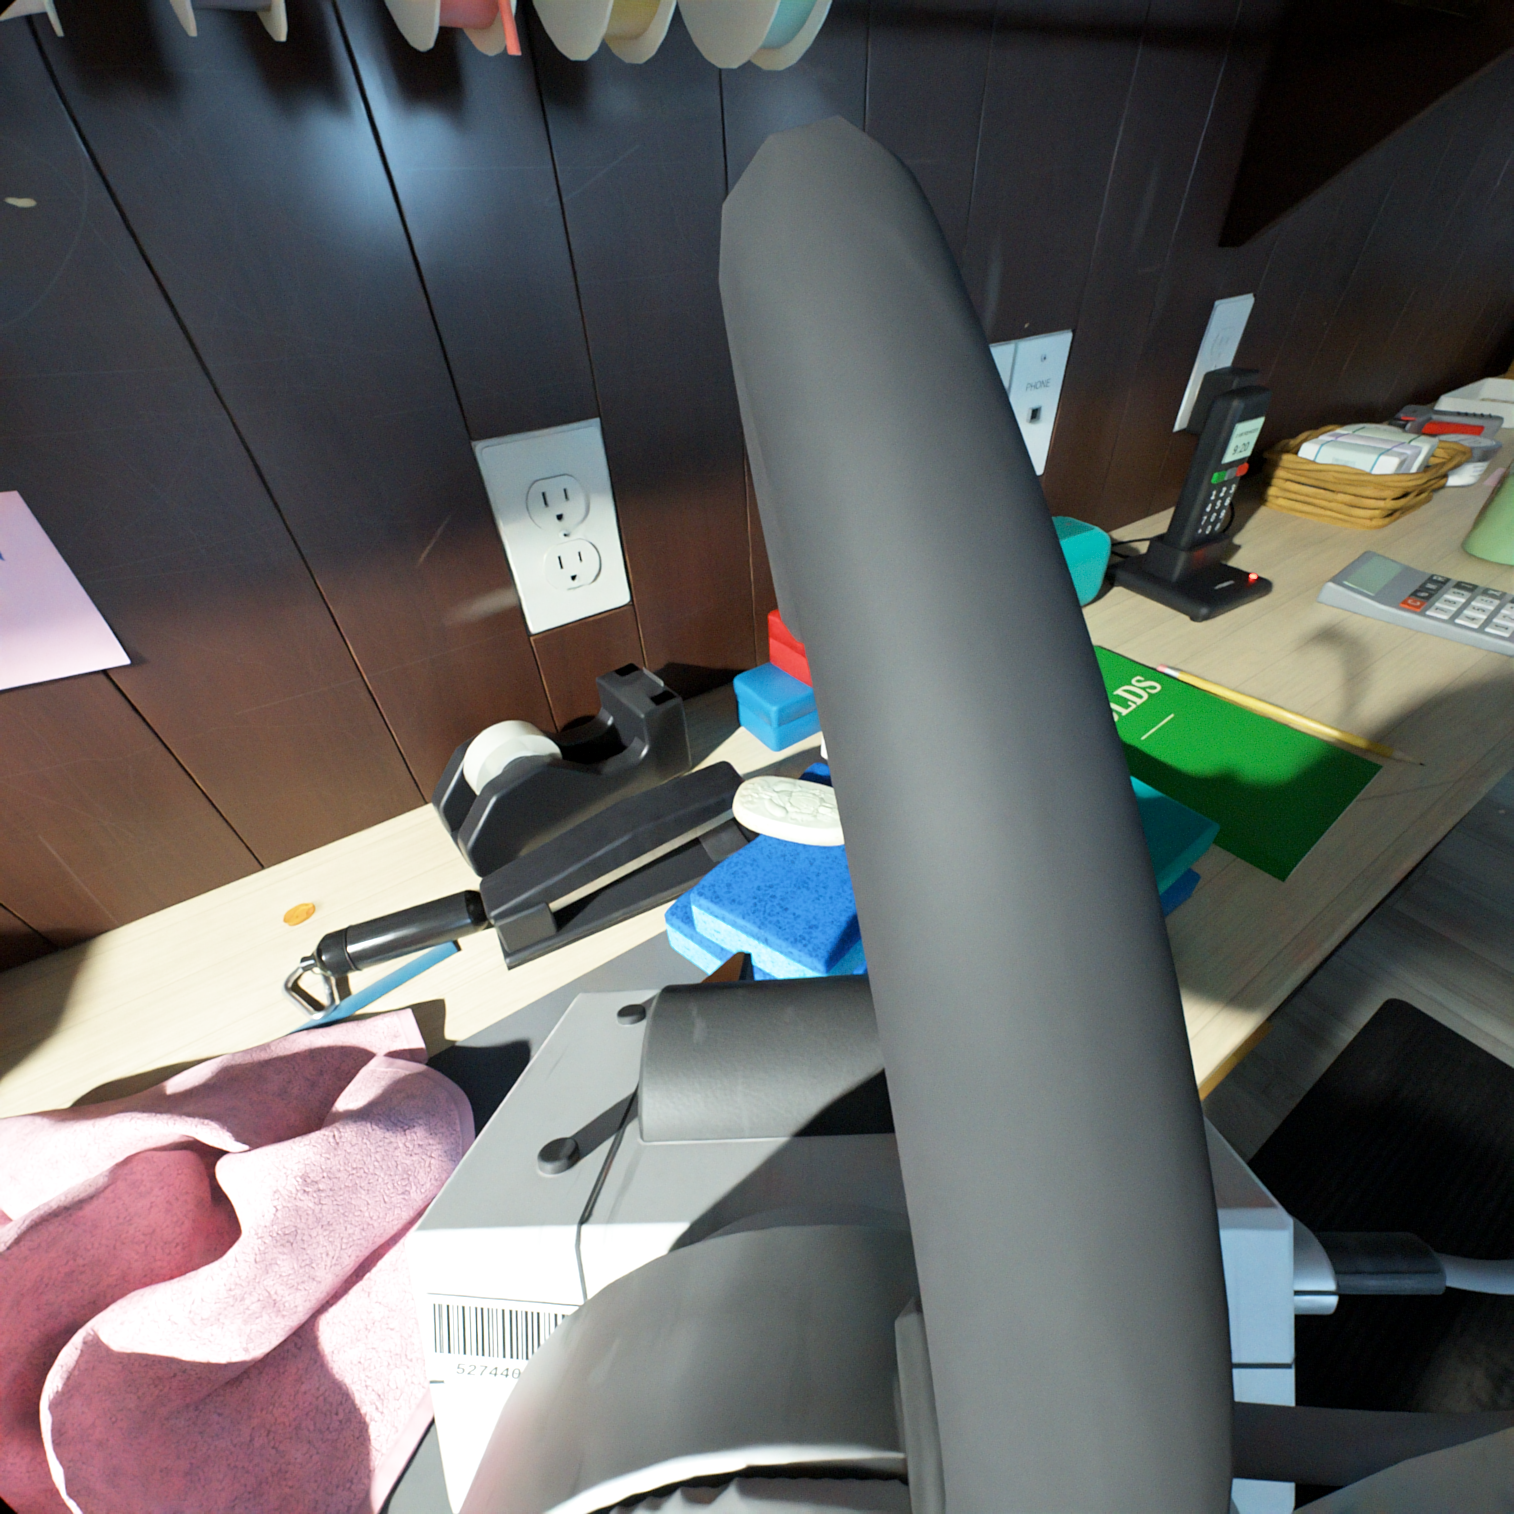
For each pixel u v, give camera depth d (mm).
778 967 265
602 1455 51
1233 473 562
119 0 226
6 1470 195
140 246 260
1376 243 746
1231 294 647
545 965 348
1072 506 679
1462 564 654
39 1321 219
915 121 394
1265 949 339
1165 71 475
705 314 382
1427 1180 1033
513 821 381
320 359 300
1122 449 678
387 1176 244
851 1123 101
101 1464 191
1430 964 1314
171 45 238
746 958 197
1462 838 1555
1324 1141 1078
